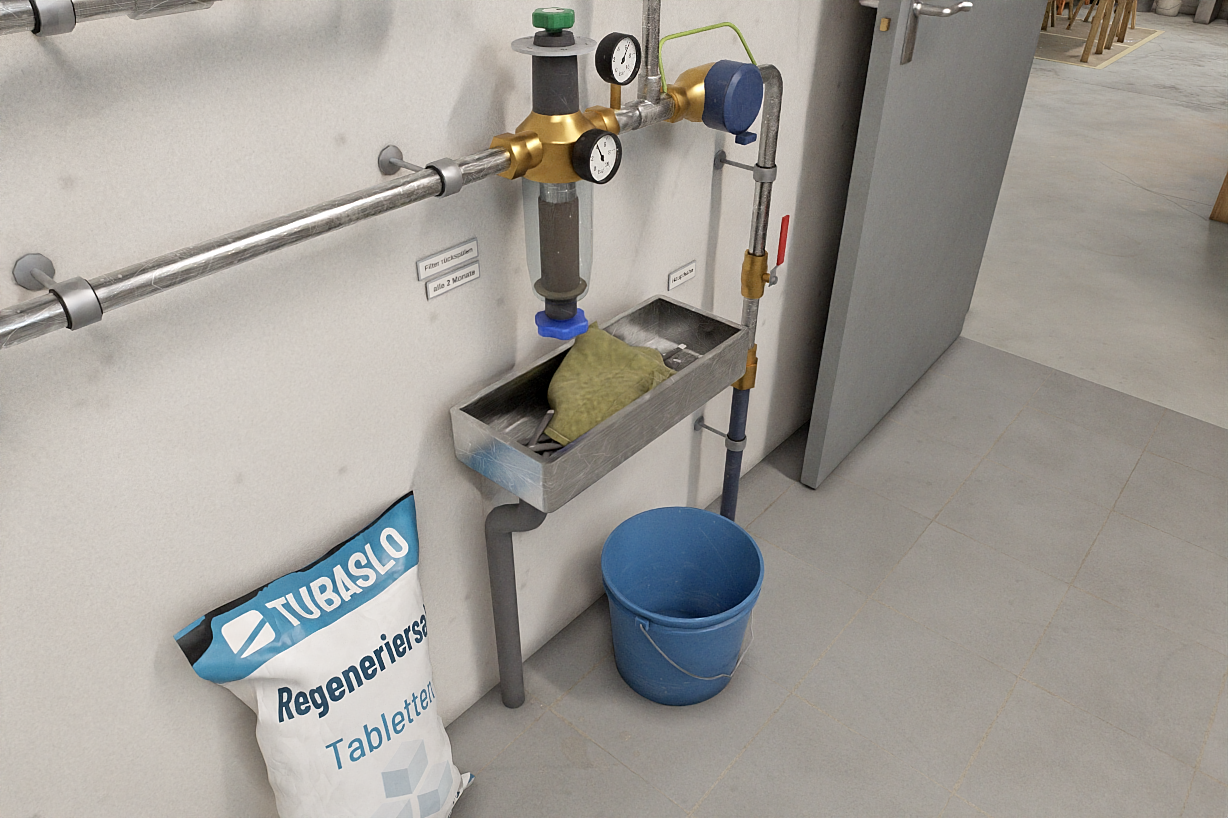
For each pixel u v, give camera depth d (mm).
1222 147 4210
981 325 2631
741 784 1364
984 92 1909
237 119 790
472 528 1298
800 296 1886
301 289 913
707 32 1281
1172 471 2037
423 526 1210
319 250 912
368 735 1071
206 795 1079
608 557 1476
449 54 944
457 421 1098
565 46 919
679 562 1606
